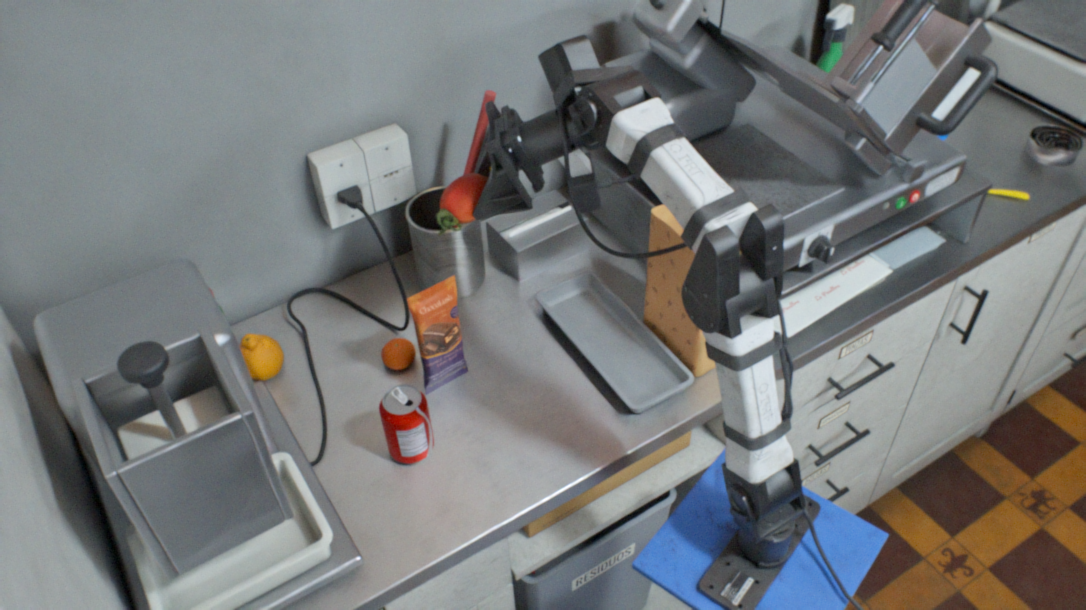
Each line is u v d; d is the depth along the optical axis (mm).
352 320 1490
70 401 996
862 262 1544
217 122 1271
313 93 1327
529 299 1516
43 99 1126
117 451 981
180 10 1154
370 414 1349
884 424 1869
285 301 1526
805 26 1854
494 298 1520
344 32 1297
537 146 1095
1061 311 2082
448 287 1273
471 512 1224
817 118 1509
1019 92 1932
